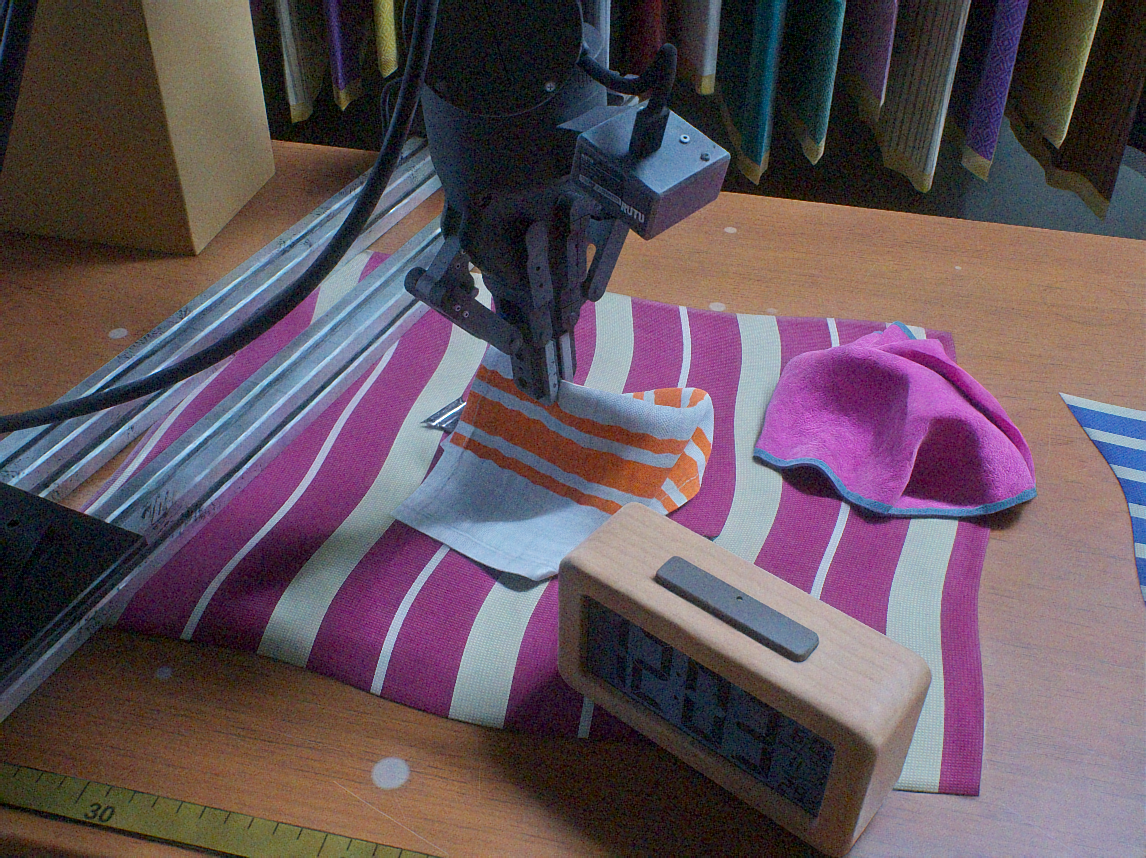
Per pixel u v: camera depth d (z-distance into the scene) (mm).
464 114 439
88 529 516
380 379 669
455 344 698
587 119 441
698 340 704
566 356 548
